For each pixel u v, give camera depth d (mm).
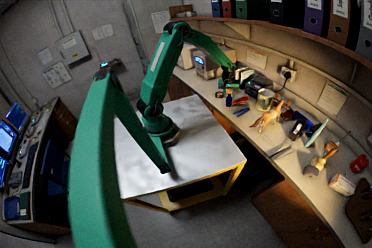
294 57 655
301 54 598
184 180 549
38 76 1439
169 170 502
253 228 955
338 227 241
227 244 884
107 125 123
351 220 218
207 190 1155
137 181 565
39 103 1714
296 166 526
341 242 171
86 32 1441
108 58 1909
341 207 305
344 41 216
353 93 392
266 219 906
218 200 1230
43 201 1133
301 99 749
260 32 759
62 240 835
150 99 495
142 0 1050
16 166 860
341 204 315
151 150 382
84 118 118
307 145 566
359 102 381
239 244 862
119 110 256
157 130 607
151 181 560
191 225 1076
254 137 682
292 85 782
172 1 1178
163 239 985
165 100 2218
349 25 158
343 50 235
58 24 1106
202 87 1061
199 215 1143
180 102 917
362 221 176
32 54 1153
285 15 364
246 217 1053
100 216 55
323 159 454
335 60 421
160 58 433
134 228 1075
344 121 509
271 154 598
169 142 650
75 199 62
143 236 1010
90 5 1154
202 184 1148
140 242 959
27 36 903
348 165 432
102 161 86
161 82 479
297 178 485
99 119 114
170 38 392
